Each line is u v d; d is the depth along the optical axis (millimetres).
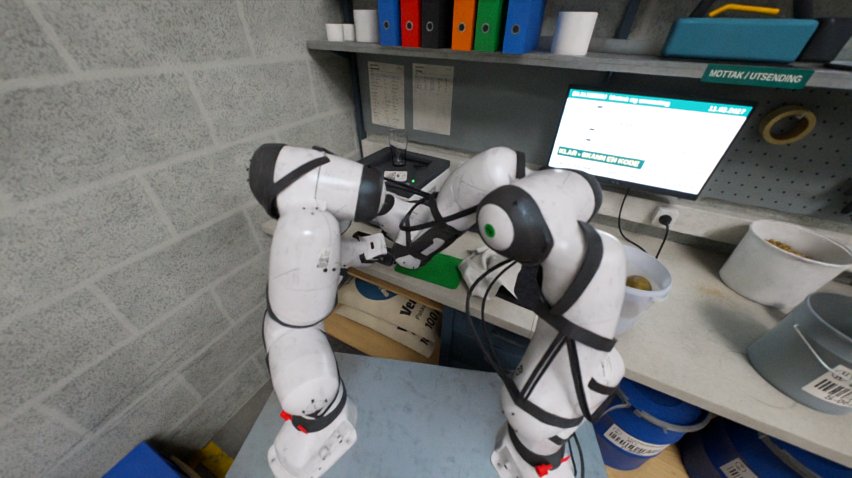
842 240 971
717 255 1176
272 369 509
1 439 784
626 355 807
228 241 1190
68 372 866
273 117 1209
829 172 928
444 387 851
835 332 628
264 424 763
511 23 845
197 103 959
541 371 423
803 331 682
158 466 1010
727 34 731
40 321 786
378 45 1092
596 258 364
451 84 1314
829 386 660
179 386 1183
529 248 382
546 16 1057
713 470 1080
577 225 407
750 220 1055
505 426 714
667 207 1148
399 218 766
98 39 734
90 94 749
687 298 984
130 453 1038
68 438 912
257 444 727
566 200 400
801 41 685
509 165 463
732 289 1018
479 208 418
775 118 878
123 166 844
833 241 922
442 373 885
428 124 1468
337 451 711
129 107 819
